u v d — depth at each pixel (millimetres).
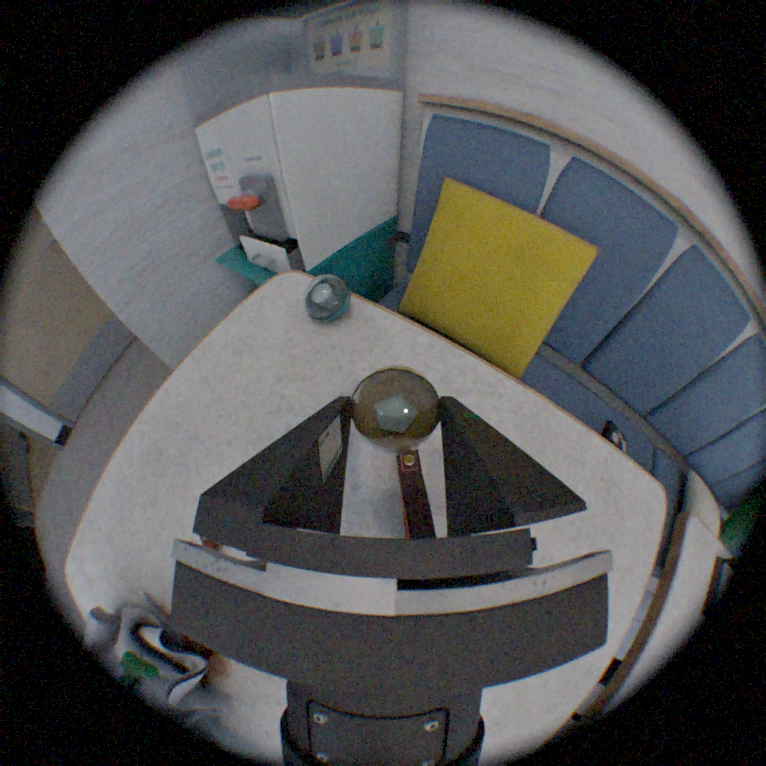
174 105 170
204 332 708
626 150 161
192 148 305
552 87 150
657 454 436
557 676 77
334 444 99
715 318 181
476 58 166
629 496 158
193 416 196
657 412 421
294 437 79
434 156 385
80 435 833
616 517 150
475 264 424
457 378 220
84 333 794
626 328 384
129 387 1023
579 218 312
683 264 197
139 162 217
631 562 123
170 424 191
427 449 189
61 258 435
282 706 73
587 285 395
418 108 333
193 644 78
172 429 188
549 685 73
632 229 246
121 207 254
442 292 489
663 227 191
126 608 74
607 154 172
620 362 442
